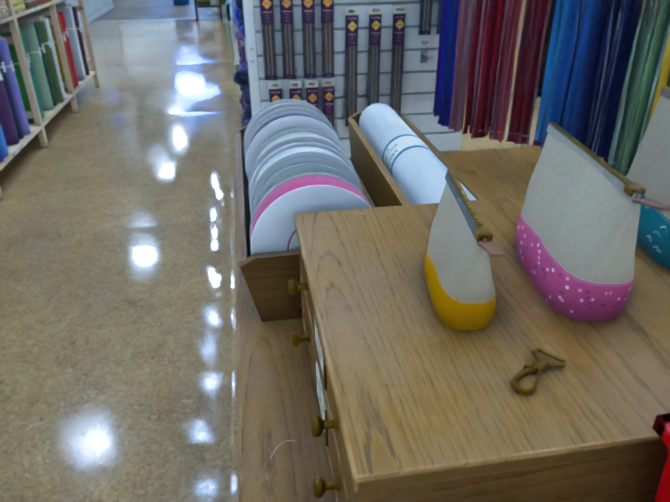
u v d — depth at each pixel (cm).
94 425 165.4
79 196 311.9
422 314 49.7
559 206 50.5
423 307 50.6
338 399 40.8
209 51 700.1
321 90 203.9
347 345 46.1
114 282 233.8
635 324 48.1
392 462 35.8
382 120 109.3
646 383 41.8
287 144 86.7
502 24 146.0
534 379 42.3
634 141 98.0
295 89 198.6
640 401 40.2
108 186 324.0
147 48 723.7
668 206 38.3
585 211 46.7
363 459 36.0
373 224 65.2
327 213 67.9
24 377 183.7
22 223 283.1
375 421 38.9
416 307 50.7
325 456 56.0
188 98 498.0
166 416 168.2
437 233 51.9
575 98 105.0
